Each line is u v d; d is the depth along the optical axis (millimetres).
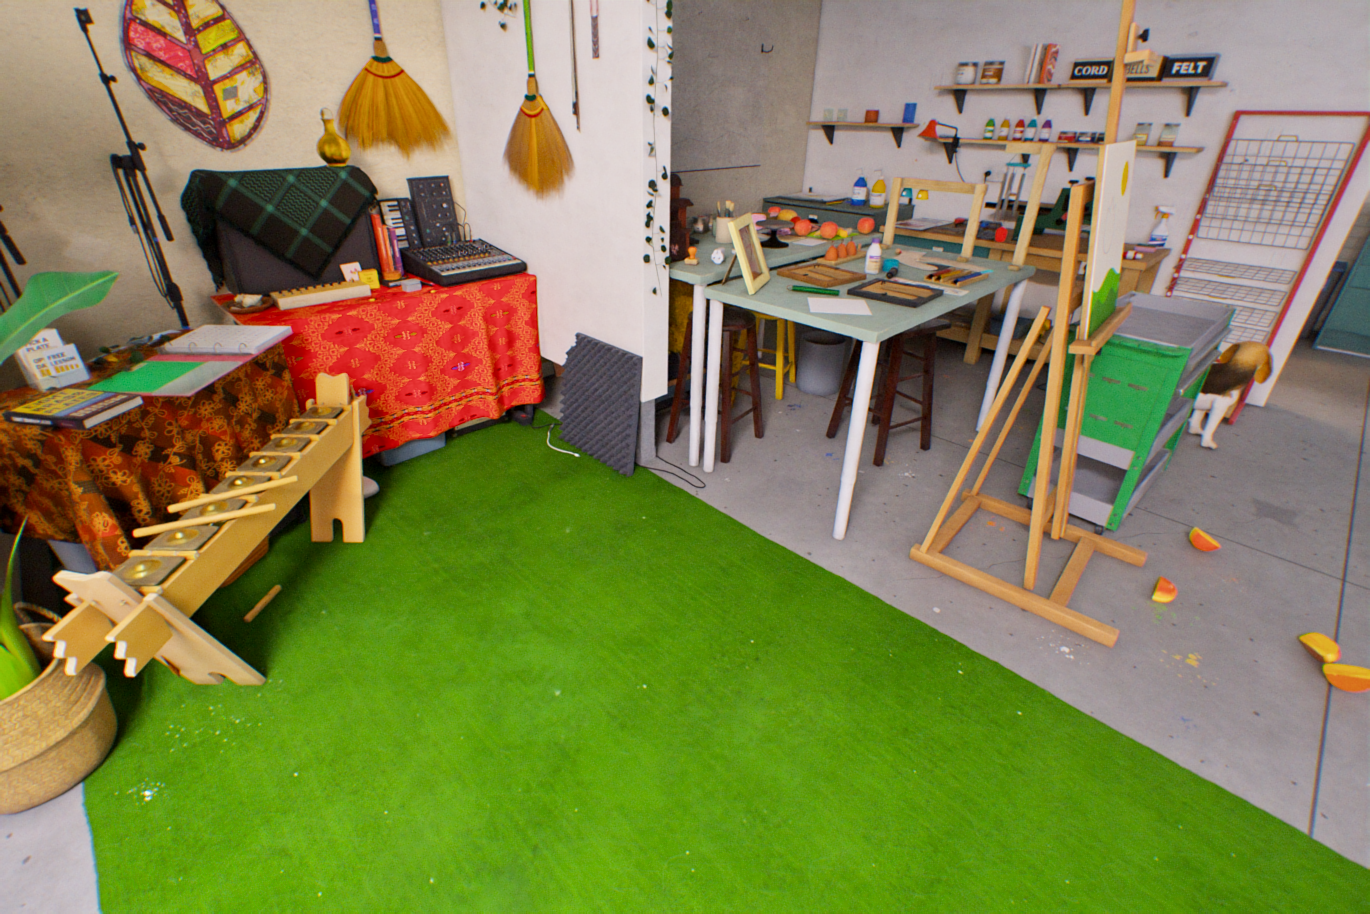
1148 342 2075
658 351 2647
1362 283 4111
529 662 1855
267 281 2547
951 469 2875
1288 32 3020
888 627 1991
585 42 2276
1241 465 2928
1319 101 3017
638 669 1835
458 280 2771
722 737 1639
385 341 2588
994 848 1398
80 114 2205
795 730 1659
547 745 1615
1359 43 2877
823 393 3596
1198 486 2761
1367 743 1642
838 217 4391
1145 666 1864
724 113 4279
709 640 1937
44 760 1420
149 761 1567
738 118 4385
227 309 2351
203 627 1969
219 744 1610
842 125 4751
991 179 4104
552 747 1610
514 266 2939
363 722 1671
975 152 4156
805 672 1830
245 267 2479
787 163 4921
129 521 1748
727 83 4207
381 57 2751
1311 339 4559
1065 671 1845
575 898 1303
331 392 2307
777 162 4836
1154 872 1356
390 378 2658
